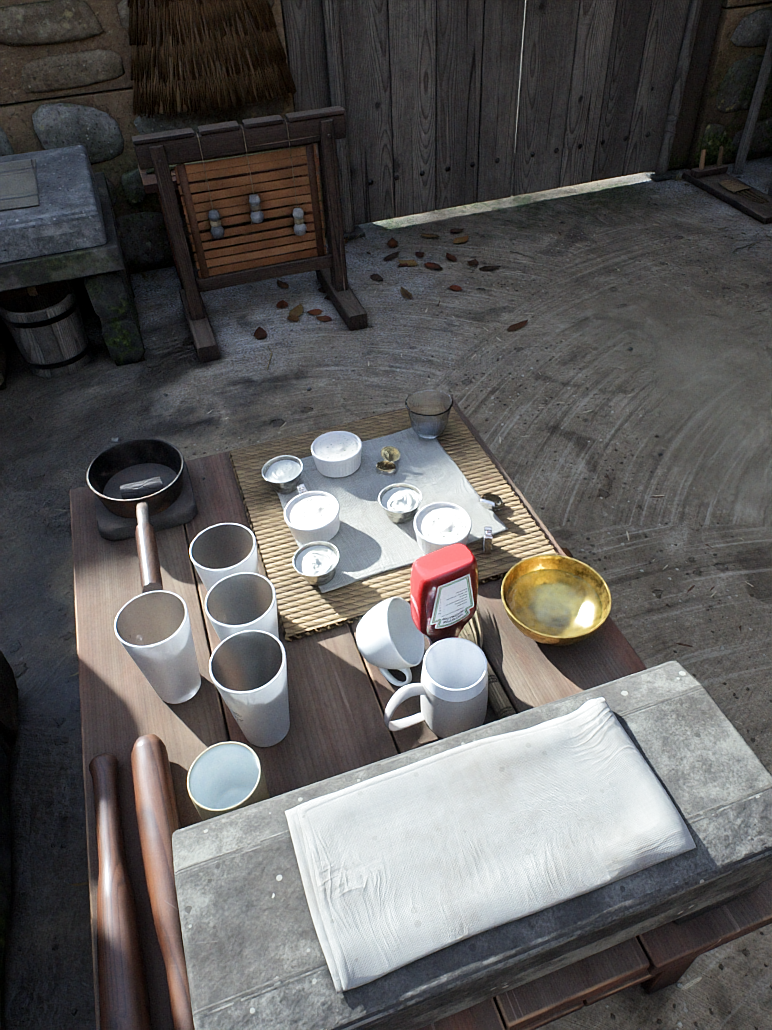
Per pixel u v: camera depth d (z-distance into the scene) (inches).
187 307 99.80
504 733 31.07
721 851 27.34
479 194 122.94
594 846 27.11
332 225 94.89
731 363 88.97
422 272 109.27
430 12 103.02
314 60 103.31
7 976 45.04
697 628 61.40
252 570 39.55
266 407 86.44
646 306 99.49
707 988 43.09
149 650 34.90
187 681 38.16
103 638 42.47
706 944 30.08
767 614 62.13
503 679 39.42
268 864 27.36
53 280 83.36
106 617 43.57
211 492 51.14
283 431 83.00
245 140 85.41
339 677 39.93
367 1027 24.38
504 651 40.69
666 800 28.01
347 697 39.02
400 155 114.51
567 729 30.45
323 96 106.67
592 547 68.42
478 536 46.38
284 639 41.89
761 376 86.79
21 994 44.32
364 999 24.45
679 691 31.88
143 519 44.22
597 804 28.23
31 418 86.80
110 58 94.49
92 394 89.87
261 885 26.83
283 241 95.38
